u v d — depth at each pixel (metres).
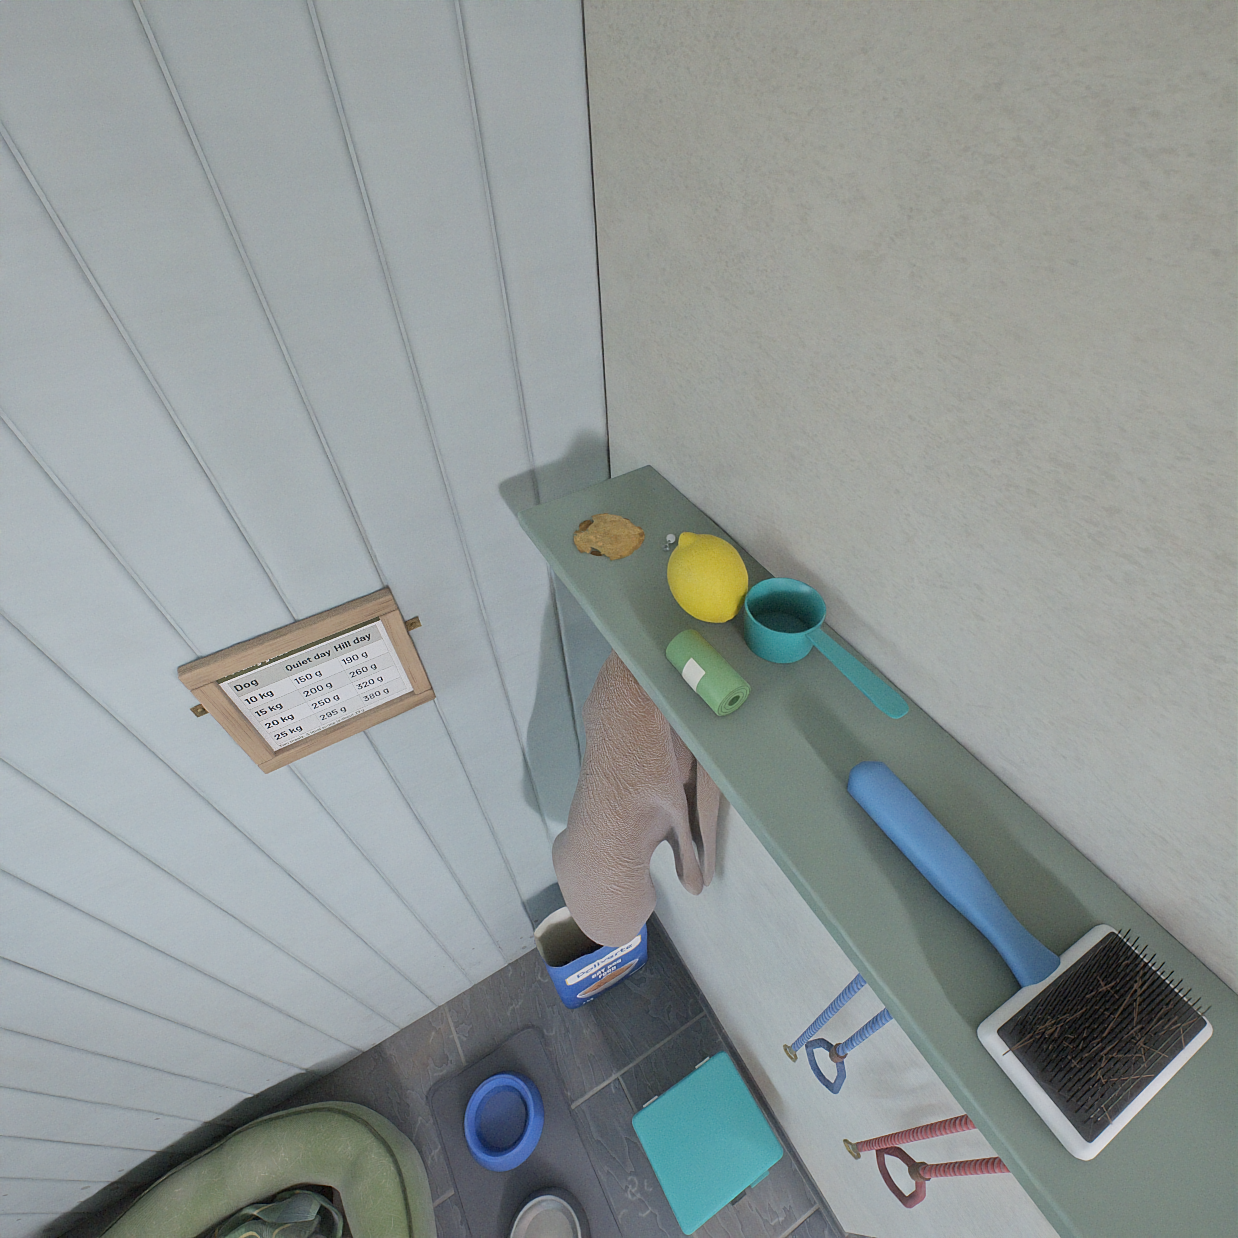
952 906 0.343
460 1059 1.476
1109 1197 0.261
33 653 0.539
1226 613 0.253
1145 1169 0.266
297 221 0.448
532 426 0.653
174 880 0.802
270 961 1.035
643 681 0.463
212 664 0.615
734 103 0.369
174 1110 1.189
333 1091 1.440
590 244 0.565
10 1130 0.959
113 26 0.349
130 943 0.833
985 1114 0.281
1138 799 0.318
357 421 0.559
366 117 0.430
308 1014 1.222
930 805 0.383
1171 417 0.243
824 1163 1.138
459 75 0.442
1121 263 0.238
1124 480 0.267
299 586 0.631
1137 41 0.209
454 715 0.881
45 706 0.574
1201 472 0.242
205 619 0.602
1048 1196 0.262
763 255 0.397
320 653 0.686
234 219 0.430
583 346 0.625
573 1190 1.308
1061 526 0.298
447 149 0.466
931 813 0.379
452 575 0.723
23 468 0.455
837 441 0.405
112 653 0.576
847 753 0.409
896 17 0.272
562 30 0.456
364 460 0.584
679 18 0.379
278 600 0.629
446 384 0.578
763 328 0.423
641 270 0.523
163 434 0.488
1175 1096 0.283
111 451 0.477
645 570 0.536
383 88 0.425
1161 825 0.313
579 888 0.844
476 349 0.572
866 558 0.424
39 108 0.354
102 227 0.398
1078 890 0.346
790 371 0.417
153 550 0.538
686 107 0.404
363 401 0.550
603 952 1.324
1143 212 0.226
